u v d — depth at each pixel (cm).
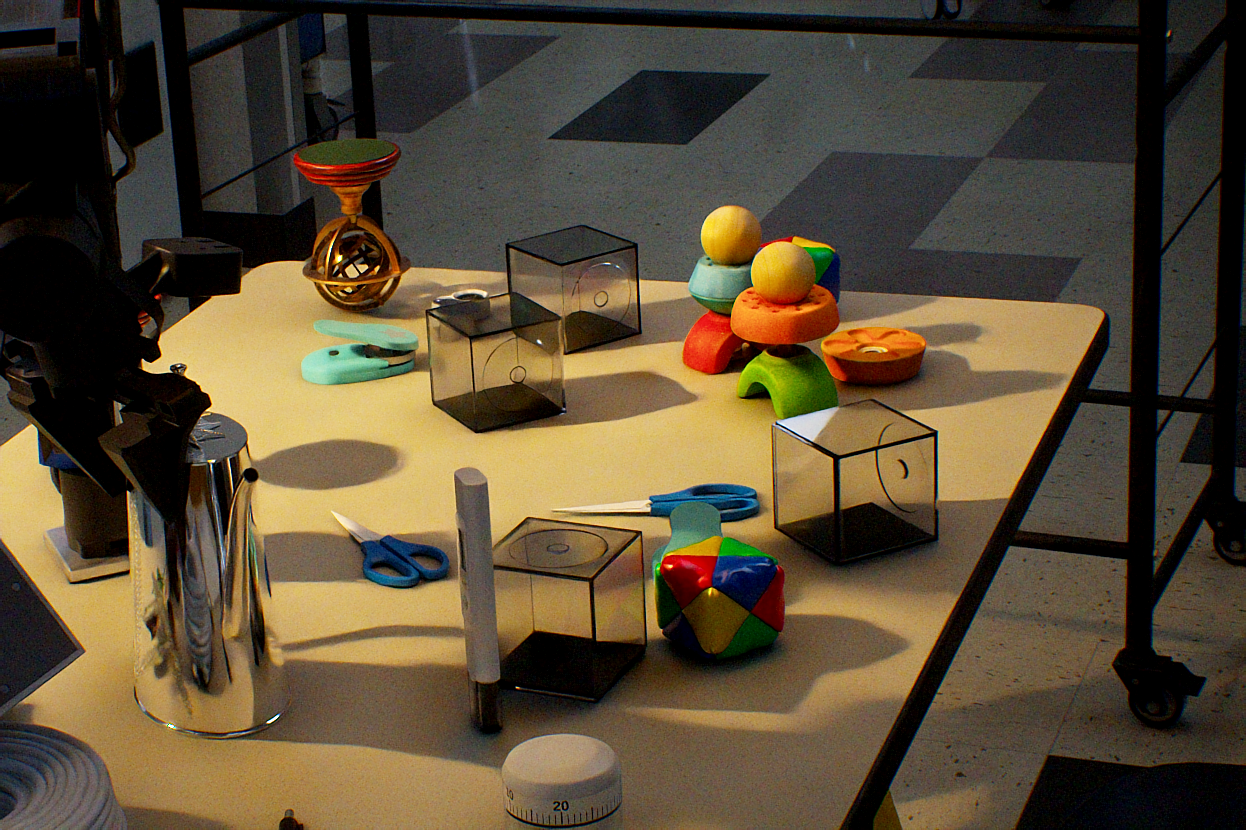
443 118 600.8
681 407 209.4
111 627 178.2
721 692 163.8
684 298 234.1
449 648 171.9
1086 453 394.7
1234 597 346.4
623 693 164.5
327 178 228.5
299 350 227.8
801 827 148.0
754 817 149.4
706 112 590.9
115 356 153.9
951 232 498.5
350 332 219.8
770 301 204.9
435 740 160.3
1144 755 309.2
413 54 660.9
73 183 147.2
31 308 145.2
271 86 492.8
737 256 213.9
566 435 205.4
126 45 468.9
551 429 206.8
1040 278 470.5
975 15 660.9
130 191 473.7
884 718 159.3
